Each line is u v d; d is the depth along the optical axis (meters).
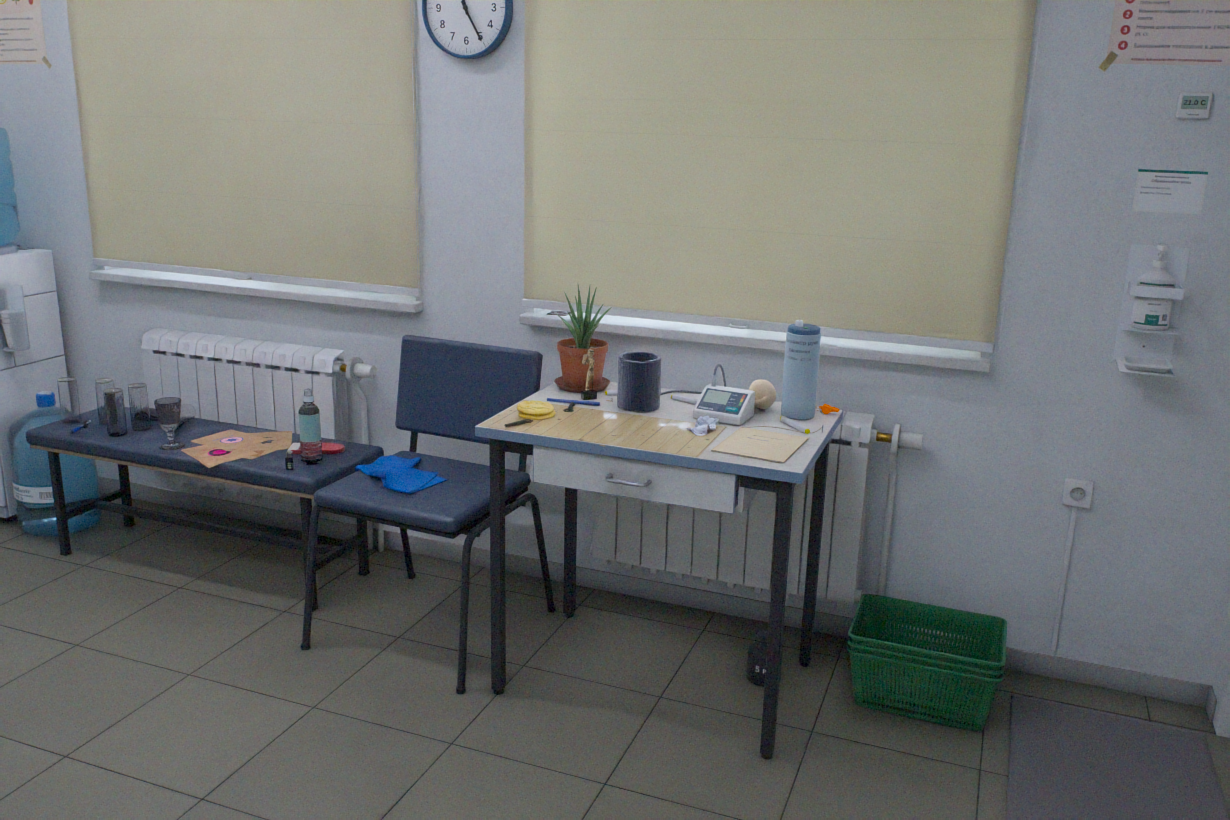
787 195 2.828
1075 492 2.742
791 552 2.973
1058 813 2.327
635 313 3.062
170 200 3.591
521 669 2.877
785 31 2.729
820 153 2.770
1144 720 2.706
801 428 2.555
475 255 3.236
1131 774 2.472
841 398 2.929
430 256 3.295
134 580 3.348
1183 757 2.543
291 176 3.390
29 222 3.876
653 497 2.425
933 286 2.747
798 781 2.425
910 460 2.901
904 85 2.655
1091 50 2.500
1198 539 2.681
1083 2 2.482
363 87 3.216
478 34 3.019
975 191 2.655
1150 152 2.508
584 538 3.344
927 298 2.760
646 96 2.903
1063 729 2.647
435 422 3.108
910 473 2.910
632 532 3.144
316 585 3.172
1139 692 2.823
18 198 3.867
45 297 3.778
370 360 3.475
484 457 3.406
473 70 3.088
